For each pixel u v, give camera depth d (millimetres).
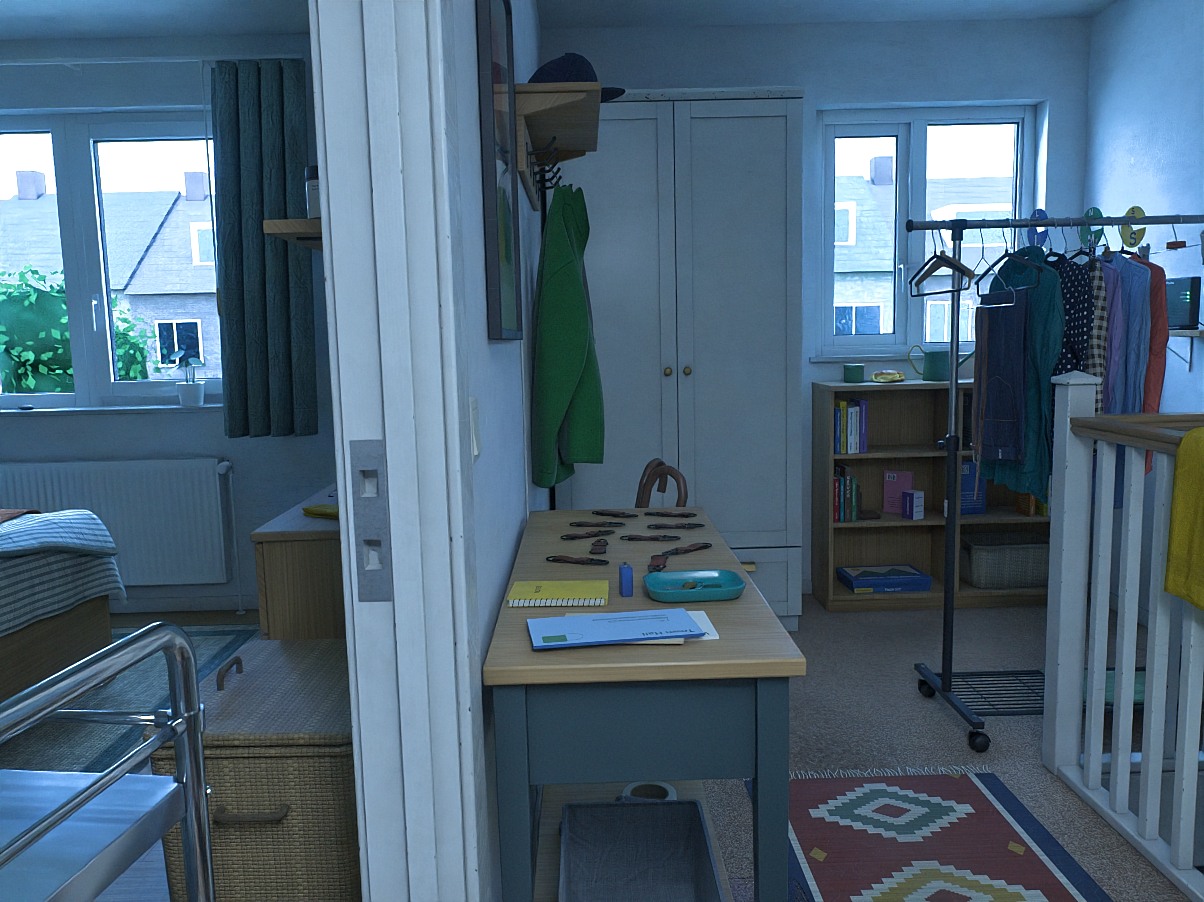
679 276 3413
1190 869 1950
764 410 3486
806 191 3940
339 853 1422
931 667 3214
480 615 1215
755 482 3520
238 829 1419
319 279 3953
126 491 3959
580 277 2362
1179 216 2591
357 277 912
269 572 1936
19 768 2603
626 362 3456
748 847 2124
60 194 3990
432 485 939
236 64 3840
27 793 833
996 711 2611
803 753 2587
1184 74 3286
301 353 3791
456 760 975
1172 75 3353
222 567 4006
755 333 3450
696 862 1607
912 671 3181
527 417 2312
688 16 3738
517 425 1965
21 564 2727
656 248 3406
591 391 2388
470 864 1003
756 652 1129
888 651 3383
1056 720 2407
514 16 2217
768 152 3370
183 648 830
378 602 953
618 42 3853
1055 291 2413
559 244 2350
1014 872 1993
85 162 3956
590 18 3733
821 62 3876
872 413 4035
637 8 3631
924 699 2940
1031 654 3316
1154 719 2026
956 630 3597
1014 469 2663
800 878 1990
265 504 4069
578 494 3515
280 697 1535
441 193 915
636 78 3872
